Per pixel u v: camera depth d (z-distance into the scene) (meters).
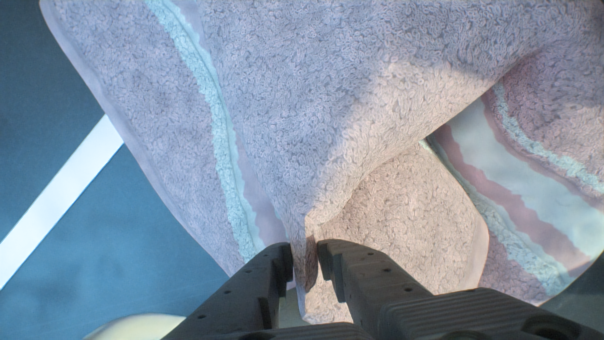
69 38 0.189
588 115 0.120
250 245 0.160
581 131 0.125
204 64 0.189
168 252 0.215
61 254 0.224
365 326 0.082
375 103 0.100
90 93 0.208
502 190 0.157
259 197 0.159
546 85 0.118
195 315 0.079
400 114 0.103
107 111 0.201
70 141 0.214
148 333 0.122
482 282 0.174
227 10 0.133
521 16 0.097
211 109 0.188
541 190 0.148
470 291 0.059
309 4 0.118
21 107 0.215
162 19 0.184
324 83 0.106
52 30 0.190
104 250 0.220
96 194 0.216
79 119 0.211
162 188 0.203
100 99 0.200
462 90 0.107
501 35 0.099
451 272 0.148
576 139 0.127
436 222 0.146
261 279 0.092
